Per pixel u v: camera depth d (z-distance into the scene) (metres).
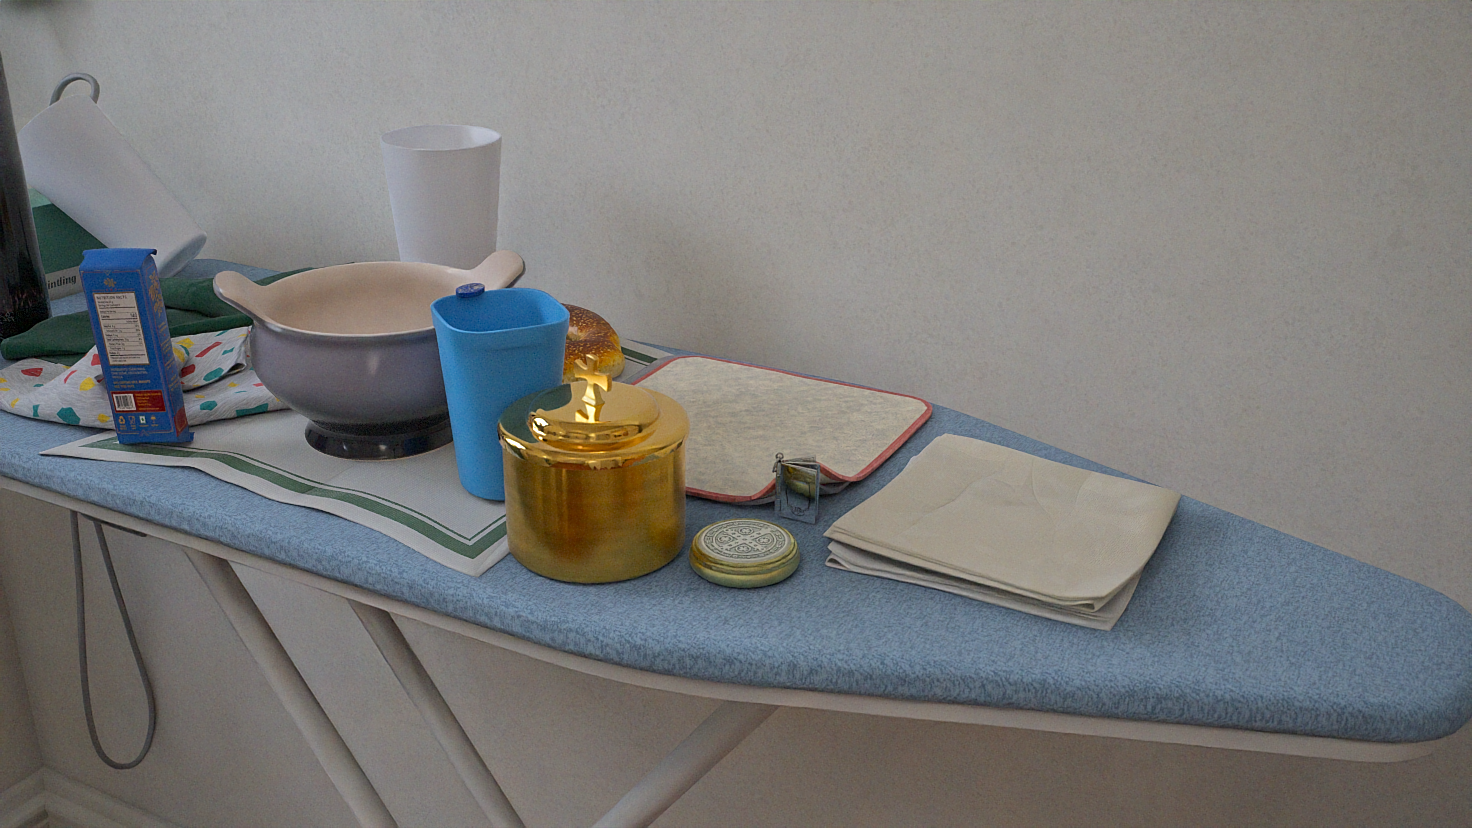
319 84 1.093
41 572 1.516
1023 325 0.882
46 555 1.500
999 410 0.910
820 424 0.830
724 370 0.909
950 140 0.864
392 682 1.298
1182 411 0.852
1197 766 0.929
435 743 1.298
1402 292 0.771
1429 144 0.740
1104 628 0.627
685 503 0.691
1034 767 0.991
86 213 1.050
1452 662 0.605
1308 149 0.769
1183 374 0.844
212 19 1.123
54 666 1.569
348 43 1.065
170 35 1.151
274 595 1.337
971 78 0.844
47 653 1.566
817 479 0.718
